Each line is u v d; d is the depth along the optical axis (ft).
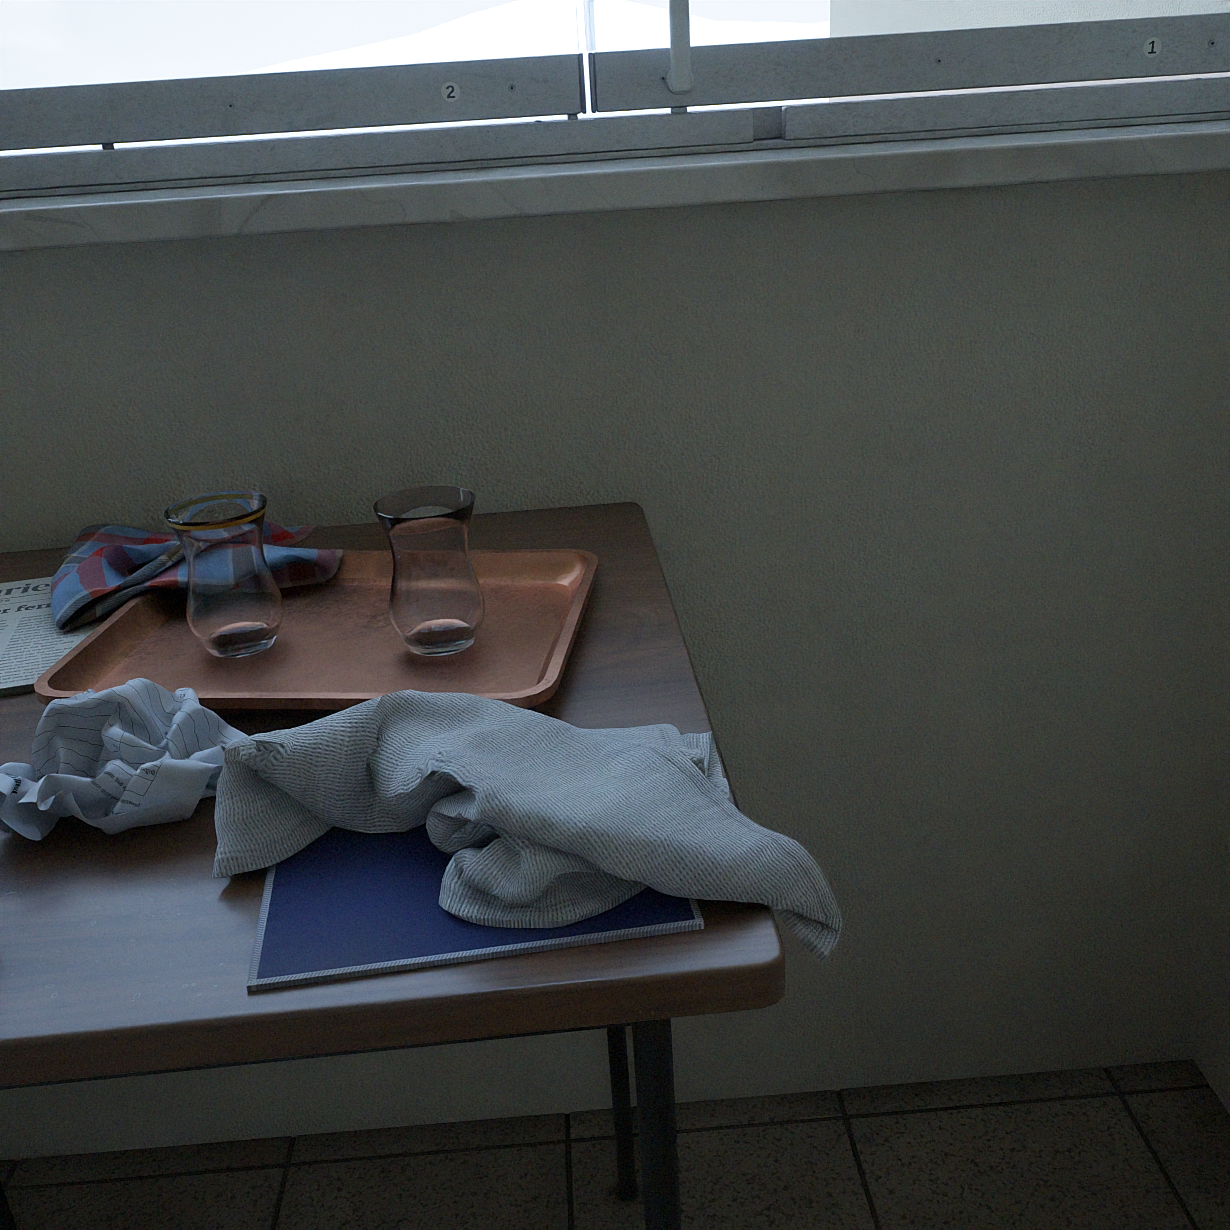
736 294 3.464
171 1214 4.280
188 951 1.771
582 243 3.388
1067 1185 4.177
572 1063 4.505
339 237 3.348
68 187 3.399
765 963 1.681
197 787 2.023
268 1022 1.643
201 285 3.378
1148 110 3.469
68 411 3.491
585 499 3.673
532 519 3.375
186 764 2.026
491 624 2.739
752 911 1.780
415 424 3.559
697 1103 4.596
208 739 2.205
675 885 1.761
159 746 2.112
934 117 3.446
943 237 3.433
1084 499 3.757
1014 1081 4.606
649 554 3.086
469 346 3.480
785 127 3.438
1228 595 3.909
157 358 3.448
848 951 4.374
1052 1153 4.300
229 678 2.564
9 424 3.497
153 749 2.089
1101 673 3.994
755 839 1.824
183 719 2.137
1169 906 4.372
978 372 3.587
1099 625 3.926
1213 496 3.776
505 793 1.767
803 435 3.632
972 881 4.285
